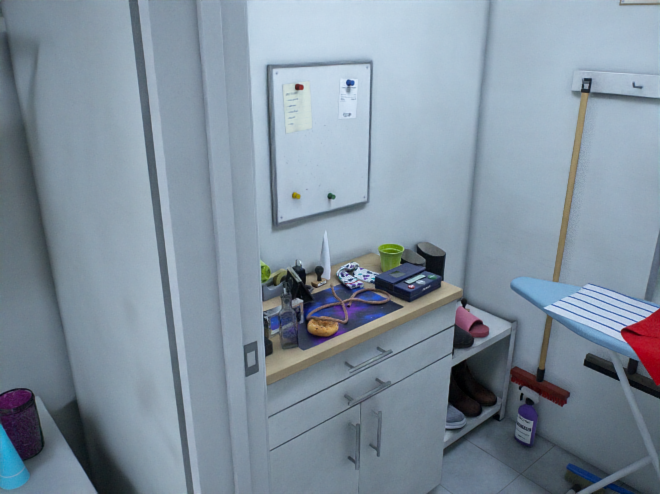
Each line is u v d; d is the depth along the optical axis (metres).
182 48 0.722
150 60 0.710
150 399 1.047
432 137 2.249
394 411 1.862
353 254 2.143
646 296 1.983
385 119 2.053
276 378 1.448
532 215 2.325
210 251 0.835
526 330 2.481
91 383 1.391
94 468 1.624
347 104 1.898
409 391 1.886
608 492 2.241
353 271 1.983
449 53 2.176
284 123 1.757
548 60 2.118
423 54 2.086
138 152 0.811
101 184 0.971
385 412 1.831
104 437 1.424
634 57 1.888
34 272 1.412
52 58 1.018
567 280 2.273
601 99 2.004
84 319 1.291
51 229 1.332
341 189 1.990
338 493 1.789
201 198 0.800
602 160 2.052
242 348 0.926
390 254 1.970
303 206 1.900
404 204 2.253
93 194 1.019
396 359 1.788
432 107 2.199
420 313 1.776
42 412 1.365
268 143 1.756
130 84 0.776
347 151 1.959
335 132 1.900
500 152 2.371
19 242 1.370
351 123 1.934
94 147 0.954
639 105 1.912
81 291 1.251
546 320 2.318
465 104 2.325
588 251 2.176
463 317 2.417
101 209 1.004
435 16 2.071
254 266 0.895
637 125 1.932
